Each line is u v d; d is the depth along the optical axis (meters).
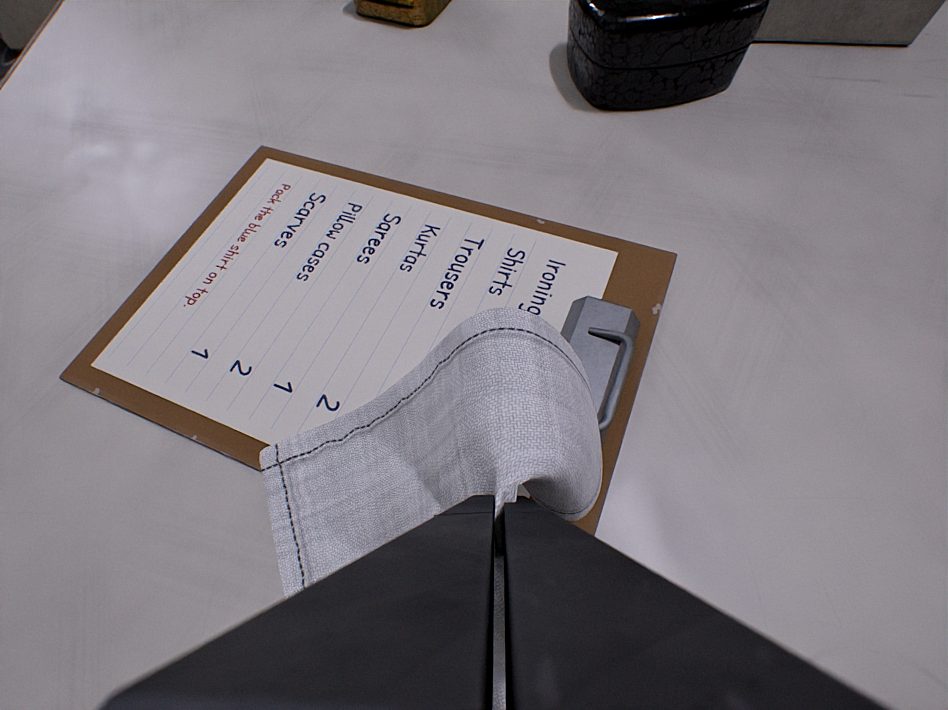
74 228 0.276
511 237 0.244
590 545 0.071
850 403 0.197
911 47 0.298
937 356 0.204
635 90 0.276
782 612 0.165
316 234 0.255
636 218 0.250
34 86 0.346
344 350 0.220
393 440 0.180
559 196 0.261
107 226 0.275
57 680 0.171
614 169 0.267
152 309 0.239
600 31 0.254
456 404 0.143
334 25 0.356
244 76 0.334
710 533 0.178
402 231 0.251
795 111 0.279
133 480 0.203
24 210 0.286
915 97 0.277
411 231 0.251
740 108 0.283
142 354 0.227
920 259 0.226
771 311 0.219
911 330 0.210
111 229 0.274
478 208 0.257
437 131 0.293
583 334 0.207
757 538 0.176
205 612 0.178
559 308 0.223
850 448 0.188
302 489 0.192
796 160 0.261
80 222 0.278
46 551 0.192
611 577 0.057
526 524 0.085
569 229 0.246
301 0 0.376
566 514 0.154
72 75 0.350
